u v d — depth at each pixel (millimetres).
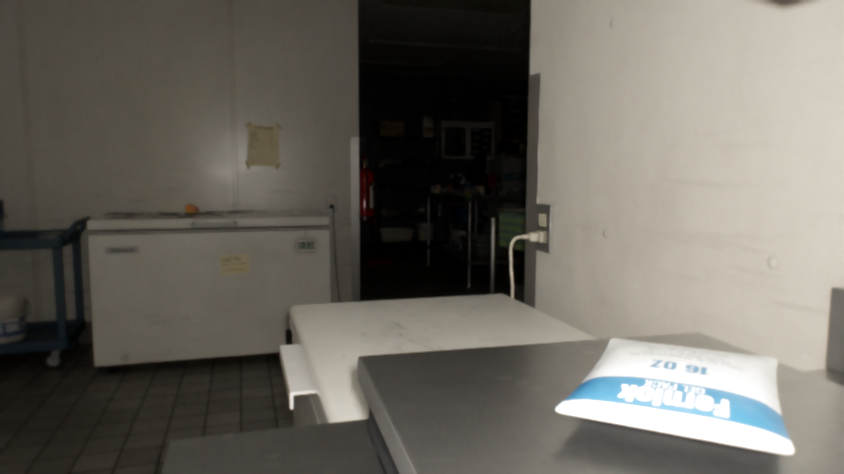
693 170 992
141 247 3399
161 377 3411
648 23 1091
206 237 3488
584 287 1318
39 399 3079
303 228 3638
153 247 3416
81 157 3940
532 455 344
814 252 786
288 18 4204
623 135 1170
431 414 401
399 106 8757
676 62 1024
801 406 417
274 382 3338
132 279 3402
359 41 6433
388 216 8403
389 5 4985
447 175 9059
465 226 9217
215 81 4116
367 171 4677
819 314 781
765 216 858
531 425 384
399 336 1075
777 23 830
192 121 4101
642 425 349
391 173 8823
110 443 2588
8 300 3719
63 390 3205
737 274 909
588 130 1287
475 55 7130
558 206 1417
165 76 4028
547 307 1481
